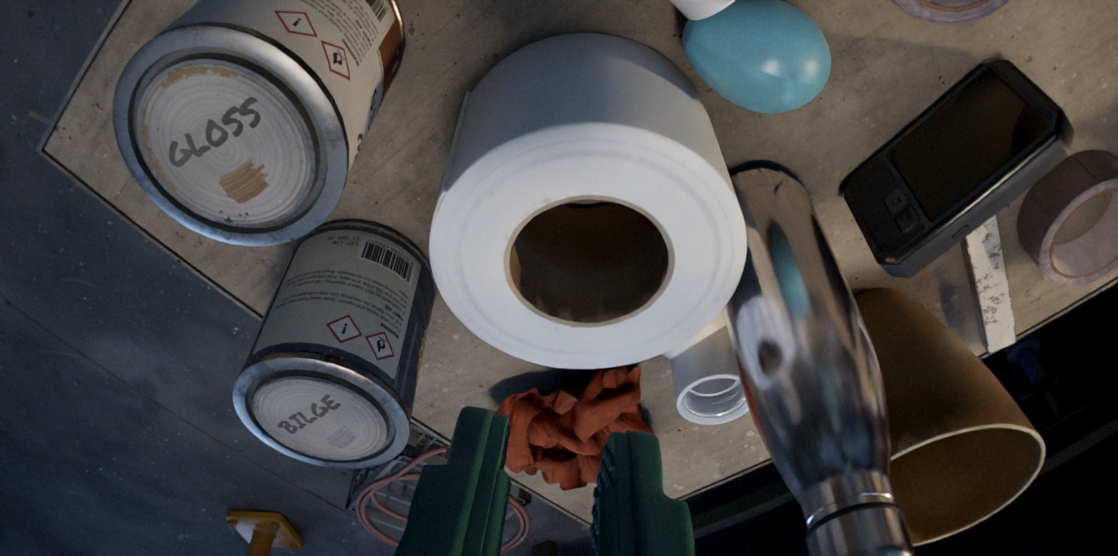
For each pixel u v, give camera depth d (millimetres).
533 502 2096
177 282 1497
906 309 446
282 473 2025
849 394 280
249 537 2277
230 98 249
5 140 1228
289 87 251
